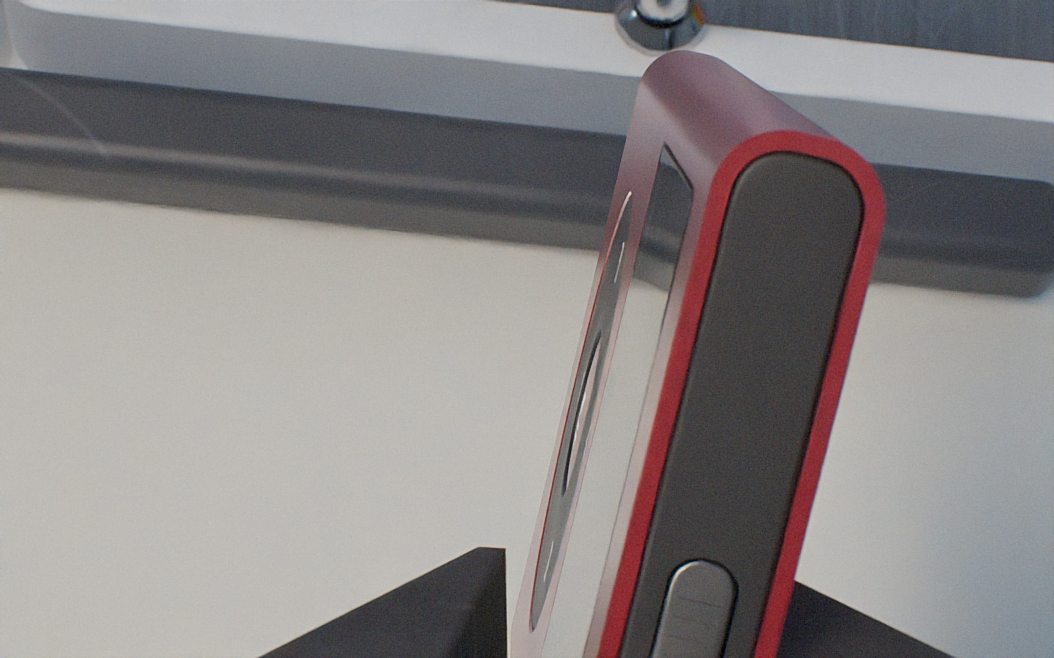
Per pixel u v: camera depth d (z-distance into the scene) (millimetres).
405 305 310
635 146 178
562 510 170
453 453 303
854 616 127
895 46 475
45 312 306
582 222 305
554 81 474
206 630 293
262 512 299
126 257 310
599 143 306
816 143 114
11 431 300
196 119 304
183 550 296
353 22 468
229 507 299
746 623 117
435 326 309
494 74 473
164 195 307
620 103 479
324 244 312
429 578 136
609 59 469
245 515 298
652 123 165
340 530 298
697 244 115
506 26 470
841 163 114
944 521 304
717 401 116
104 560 295
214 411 303
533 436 304
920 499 305
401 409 305
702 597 117
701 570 117
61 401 302
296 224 313
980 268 307
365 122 305
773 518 117
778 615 117
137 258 310
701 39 472
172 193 307
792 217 115
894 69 472
